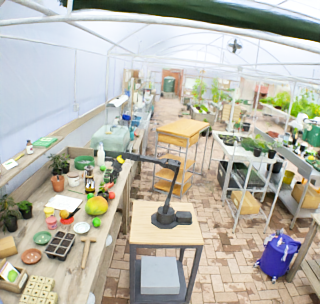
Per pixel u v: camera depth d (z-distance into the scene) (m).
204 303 1.753
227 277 2.045
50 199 1.508
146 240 1.371
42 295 0.796
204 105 8.057
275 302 1.754
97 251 1.148
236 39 5.161
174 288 1.641
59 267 0.998
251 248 2.461
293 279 2.008
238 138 4.055
